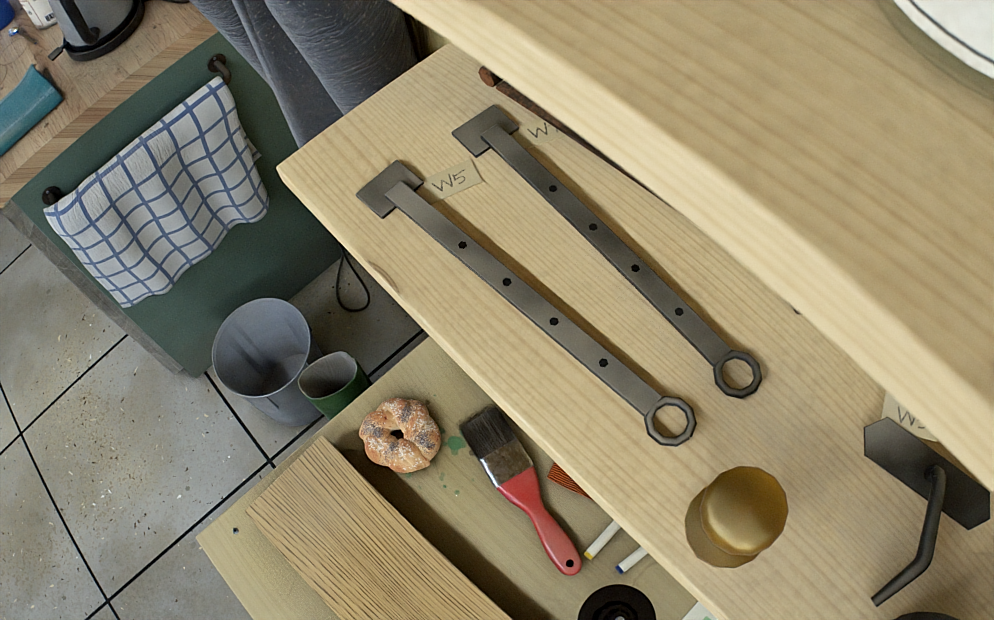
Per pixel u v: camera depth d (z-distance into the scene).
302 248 1.856
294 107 0.869
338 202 0.520
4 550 1.673
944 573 0.364
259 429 1.796
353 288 1.957
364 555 0.764
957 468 0.383
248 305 1.657
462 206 0.509
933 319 0.115
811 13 0.152
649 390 0.432
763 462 0.410
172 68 1.217
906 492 0.390
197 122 1.241
